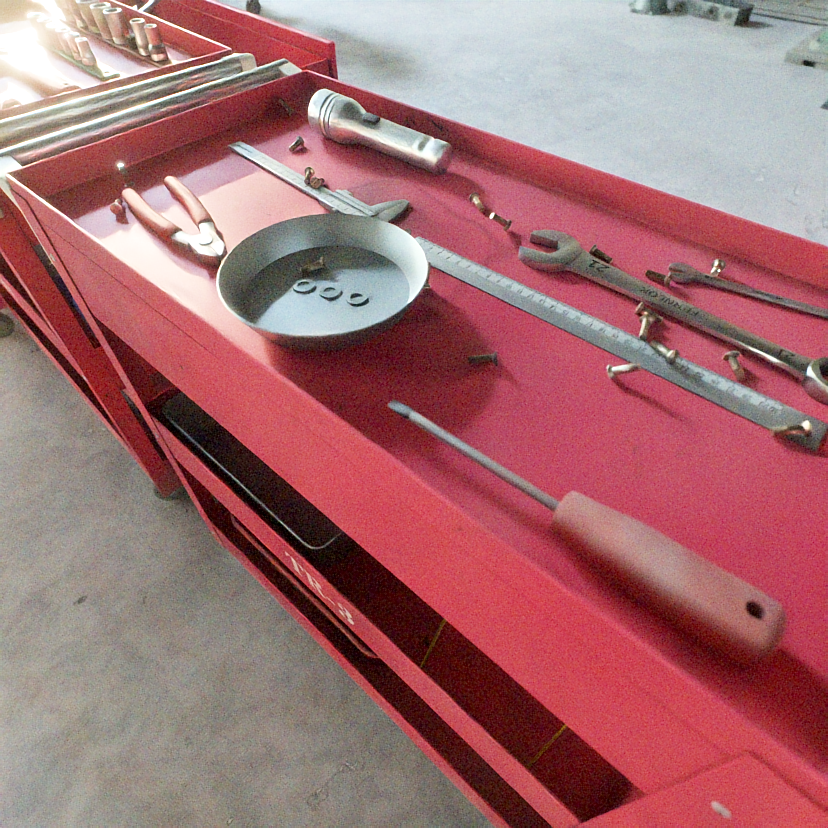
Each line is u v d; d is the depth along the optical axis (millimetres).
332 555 631
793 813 212
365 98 626
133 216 501
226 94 638
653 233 475
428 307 412
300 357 377
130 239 476
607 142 2306
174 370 486
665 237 471
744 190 2028
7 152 517
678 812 286
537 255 440
